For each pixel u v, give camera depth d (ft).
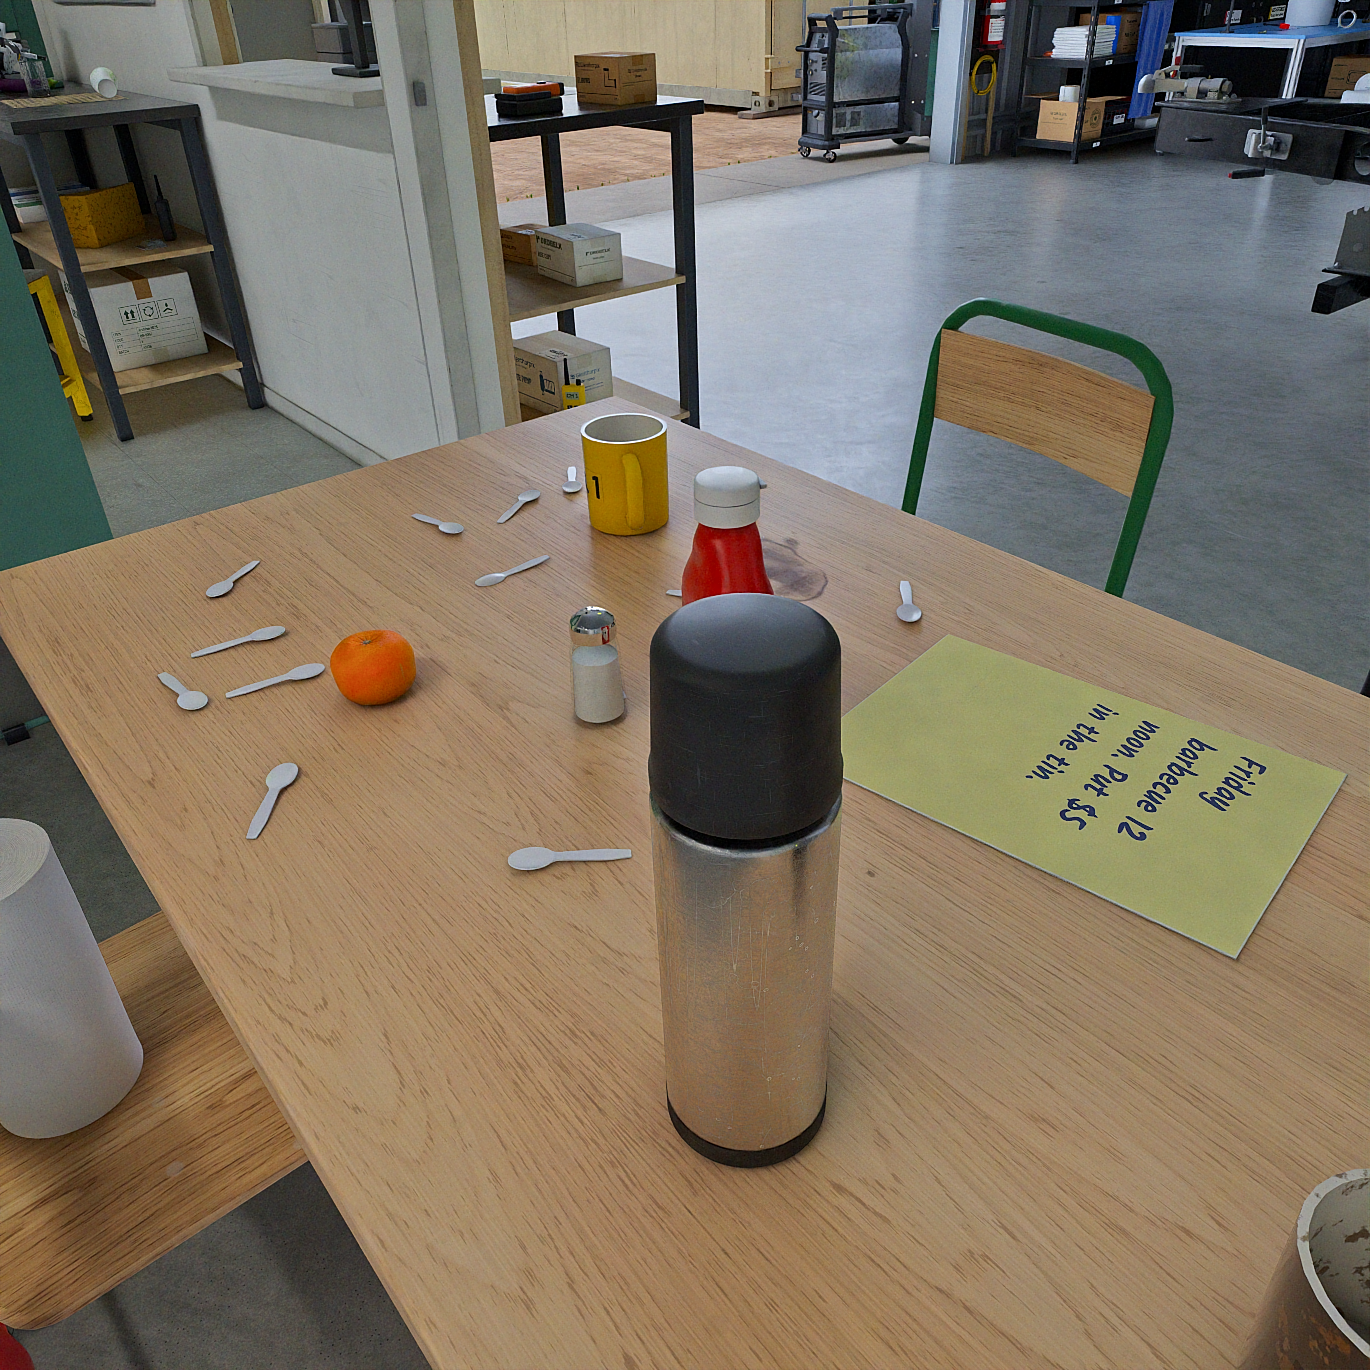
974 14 22.825
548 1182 1.678
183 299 11.819
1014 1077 1.806
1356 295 9.977
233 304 11.585
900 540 3.461
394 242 8.493
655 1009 1.948
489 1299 1.534
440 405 8.297
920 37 24.858
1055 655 2.872
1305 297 14.510
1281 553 8.538
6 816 6.361
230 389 12.779
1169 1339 1.461
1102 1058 1.831
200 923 2.162
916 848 2.274
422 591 3.283
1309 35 21.460
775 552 3.420
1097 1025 1.888
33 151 9.996
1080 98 23.207
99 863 5.996
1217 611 7.837
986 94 24.800
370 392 9.916
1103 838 2.273
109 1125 2.879
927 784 2.438
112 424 11.907
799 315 14.599
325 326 10.174
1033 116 25.796
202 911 2.190
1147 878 2.171
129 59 11.704
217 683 2.894
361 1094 1.821
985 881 2.187
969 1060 1.837
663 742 1.326
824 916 1.461
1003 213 19.700
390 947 2.093
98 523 6.783
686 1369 1.450
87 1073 2.824
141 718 2.769
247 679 2.906
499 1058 1.872
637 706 2.740
